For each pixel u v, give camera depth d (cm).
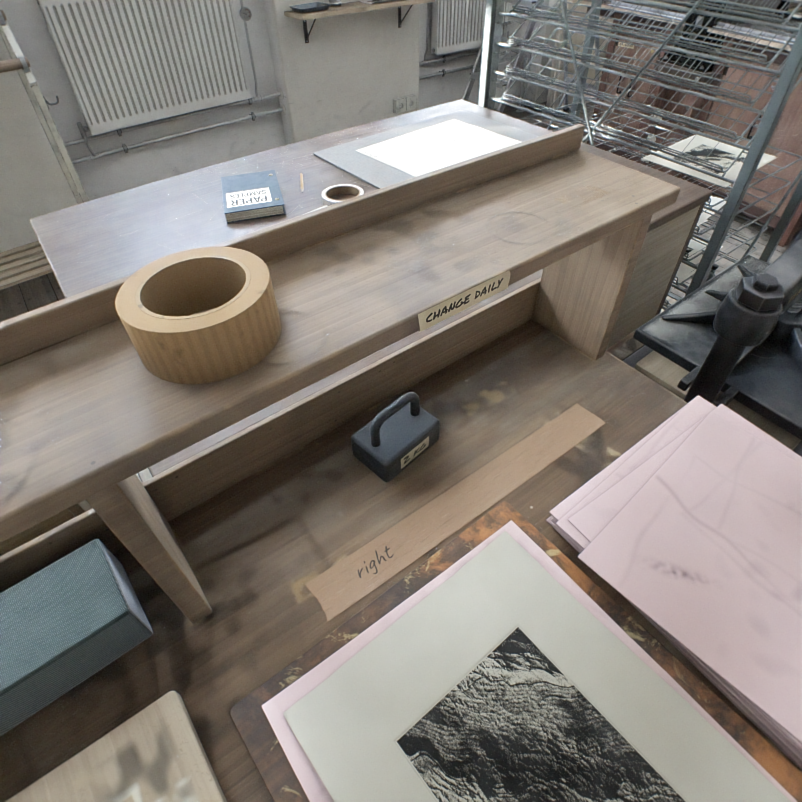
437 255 48.0
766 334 69.3
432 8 332.8
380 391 69.8
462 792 39.4
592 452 65.2
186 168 301.5
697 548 52.1
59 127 251.0
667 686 44.2
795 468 58.9
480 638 47.7
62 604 45.8
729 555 51.5
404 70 337.2
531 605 49.8
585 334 76.5
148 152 283.6
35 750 42.7
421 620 48.8
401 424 63.6
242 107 301.1
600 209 54.5
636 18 295.0
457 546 54.8
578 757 40.9
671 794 38.9
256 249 45.9
